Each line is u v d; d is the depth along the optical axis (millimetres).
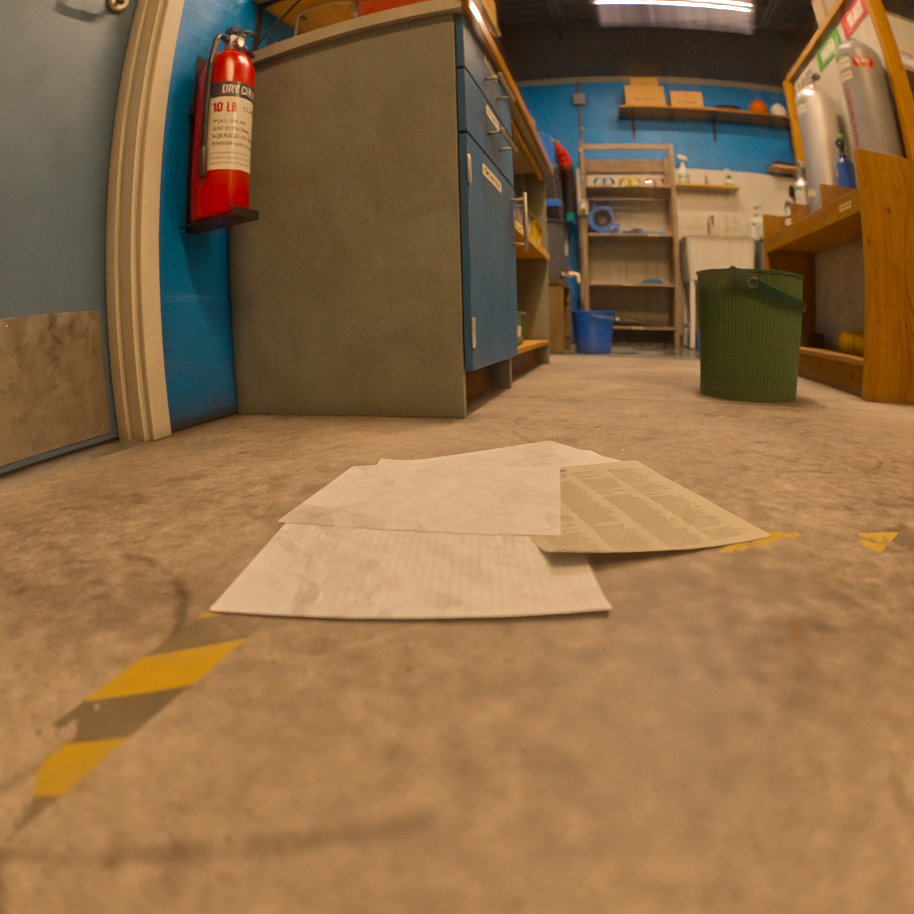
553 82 3948
